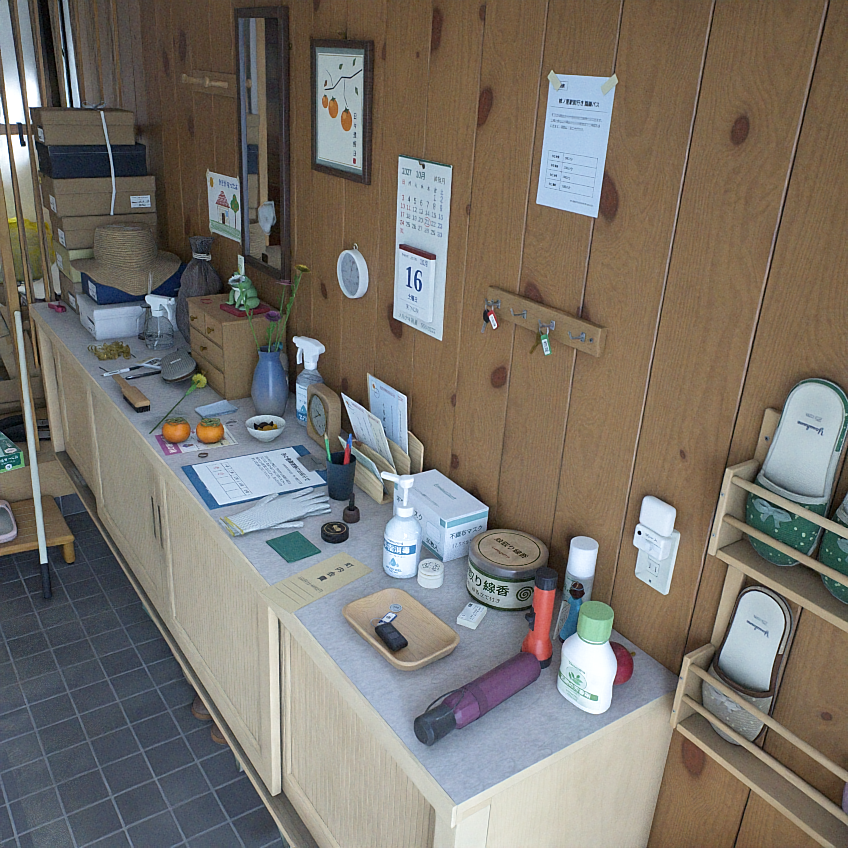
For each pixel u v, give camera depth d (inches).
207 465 78.37
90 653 106.00
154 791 86.90
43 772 88.37
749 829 52.12
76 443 125.18
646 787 56.72
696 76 45.46
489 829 47.20
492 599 59.90
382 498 73.43
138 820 83.54
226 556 72.14
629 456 54.75
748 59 42.79
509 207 60.00
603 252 53.36
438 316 69.60
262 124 89.72
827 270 41.38
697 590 52.24
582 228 54.49
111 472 103.93
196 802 85.92
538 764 47.38
